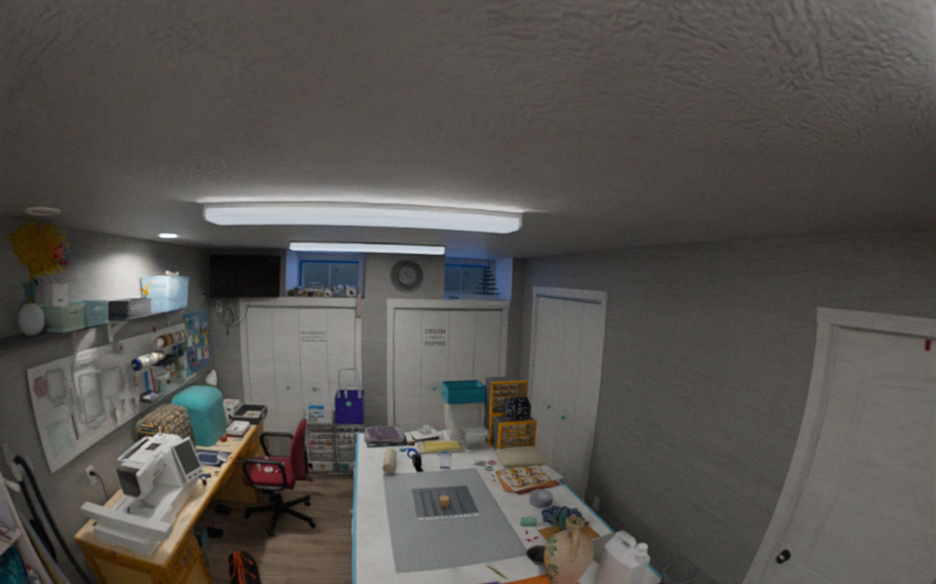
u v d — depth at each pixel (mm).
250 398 3618
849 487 831
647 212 1210
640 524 2062
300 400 3770
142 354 2060
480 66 403
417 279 3943
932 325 535
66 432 1124
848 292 933
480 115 555
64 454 1065
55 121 308
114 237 1696
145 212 1180
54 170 494
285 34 307
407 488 2025
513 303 4254
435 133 639
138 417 1940
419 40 346
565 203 1196
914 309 625
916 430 577
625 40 311
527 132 616
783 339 1257
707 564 1432
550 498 1868
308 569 2127
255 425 2963
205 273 3272
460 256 4376
